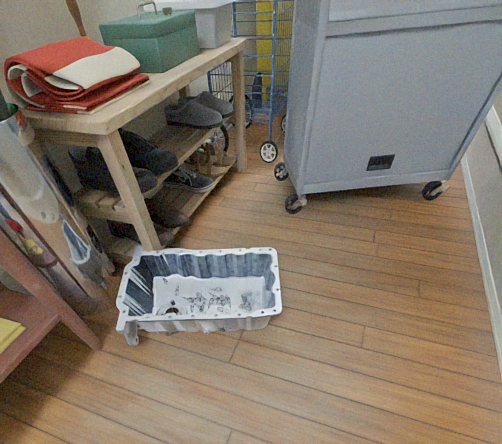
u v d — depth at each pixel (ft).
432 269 2.846
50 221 1.939
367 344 2.359
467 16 2.209
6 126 1.543
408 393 2.083
